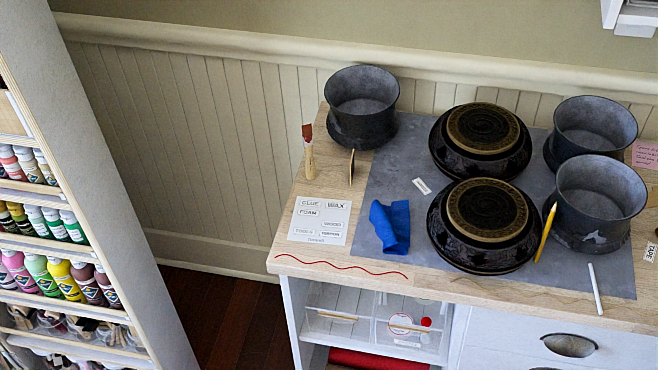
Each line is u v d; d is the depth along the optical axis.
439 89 1.400
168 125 1.675
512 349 1.262
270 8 1.338
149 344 1.412
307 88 1.479
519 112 1.401
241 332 1.983
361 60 1.352
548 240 1.192
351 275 1.157
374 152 1.354
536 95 1.358
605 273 1.141
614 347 1.181
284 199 1.802
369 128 1.281
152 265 1.364
